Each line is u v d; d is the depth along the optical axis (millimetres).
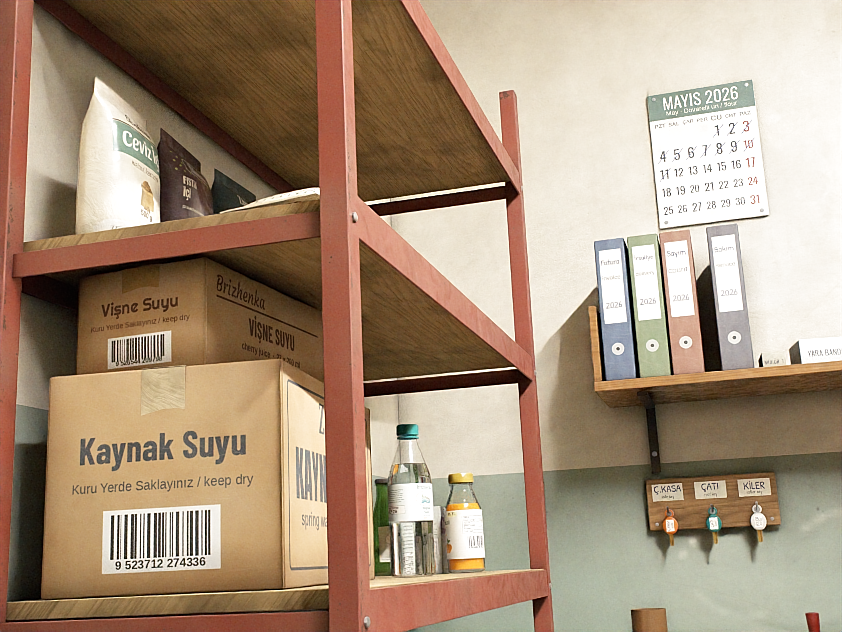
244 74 1527
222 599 996
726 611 2215
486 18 2665
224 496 1052
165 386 1090
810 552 2193
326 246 1007
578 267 2461
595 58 2558
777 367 2028
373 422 2327
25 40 1187
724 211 2384
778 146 2388
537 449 1885
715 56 2474
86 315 1183
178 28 1390
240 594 992
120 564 1058
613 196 2473
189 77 1528
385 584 1041
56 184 1275
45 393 1210
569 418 2393
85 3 1321
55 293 1231
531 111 2577
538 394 2425
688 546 2264
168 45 1434
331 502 952
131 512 1067
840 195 2326
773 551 2214
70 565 1067
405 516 1473
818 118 2375
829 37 2407
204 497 1056
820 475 2219
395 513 1481
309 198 1147
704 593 2235
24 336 1185
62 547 1073
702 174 2416
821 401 2248
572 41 2585
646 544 2289
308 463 1134
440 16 2703
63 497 1085
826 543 2188
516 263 1969
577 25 2590
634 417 2353
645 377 2108
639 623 2162
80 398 1106
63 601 1043
